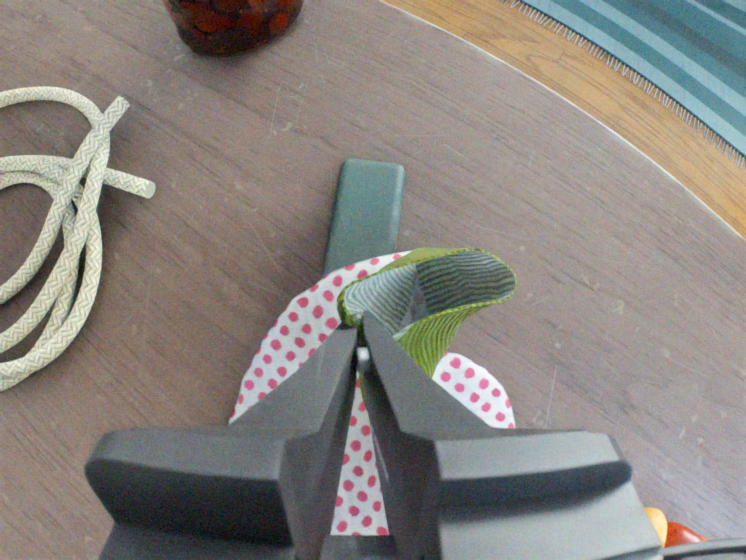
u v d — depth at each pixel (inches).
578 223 7.26
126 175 7.04
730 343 6.76
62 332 6.23
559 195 7.38
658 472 6.23
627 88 32.08
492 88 7.88
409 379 3.43
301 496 2.34
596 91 31.81
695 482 6.16
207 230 7.14
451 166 7.46
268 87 7.83
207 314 6.81
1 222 7.17
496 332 6.81
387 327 5.60
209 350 6.68
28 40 8.33
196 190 7.32
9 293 6.55
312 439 2.57
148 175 7.39
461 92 7.84
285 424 2.79
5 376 5.85
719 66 33.22
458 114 7.72
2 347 6.03
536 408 6.53
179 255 7.04
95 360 6.58
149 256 7.03
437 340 6.01
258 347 6.71
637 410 6.50
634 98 31.85
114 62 8.07
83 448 6.21
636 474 6.23
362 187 6.79
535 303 6.92
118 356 6.61
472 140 7.60
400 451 2.82
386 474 3.46
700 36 34.10
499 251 7.12
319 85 7.84
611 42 33.06
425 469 2.18
